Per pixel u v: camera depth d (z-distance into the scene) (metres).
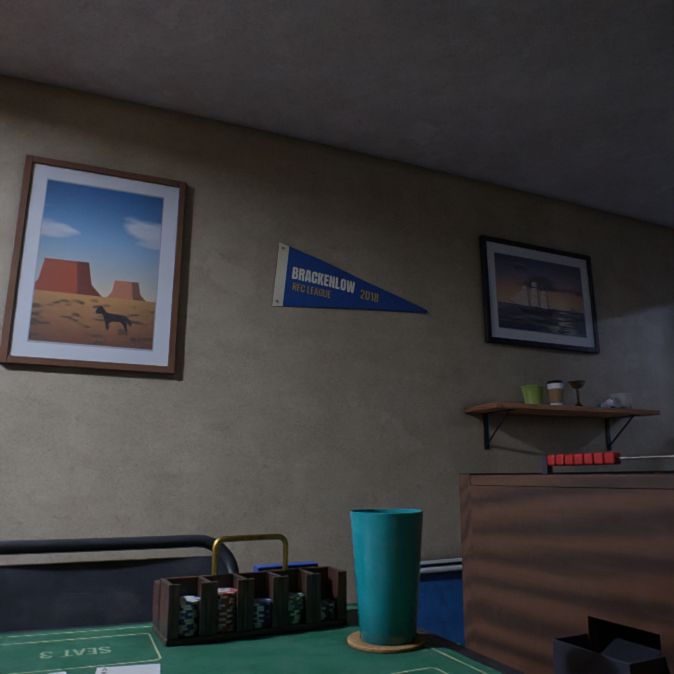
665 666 0.726
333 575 0.823
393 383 2.182
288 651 0.667
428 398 2.229
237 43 1.727
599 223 2.817
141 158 1.970
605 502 0.842
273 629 0.741
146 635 0.727
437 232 2.407
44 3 1.556
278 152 2.186
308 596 0.771
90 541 0.921
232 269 2.021
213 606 0.713
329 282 2.153
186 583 0.748
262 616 0.744
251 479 1.901
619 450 2.570
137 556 1.719
